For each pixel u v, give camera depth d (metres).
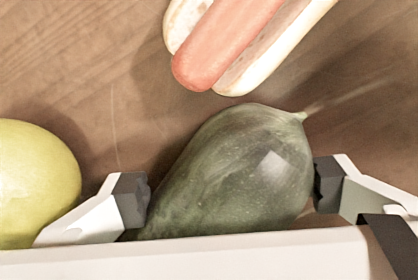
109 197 0.103
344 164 0.107
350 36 0.119
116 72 0.143
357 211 0.100
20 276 0.065
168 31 0.100
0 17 0.149
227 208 0.093
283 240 0.067
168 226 0.103
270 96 0.131
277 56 0.099
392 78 0.119
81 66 0.147
